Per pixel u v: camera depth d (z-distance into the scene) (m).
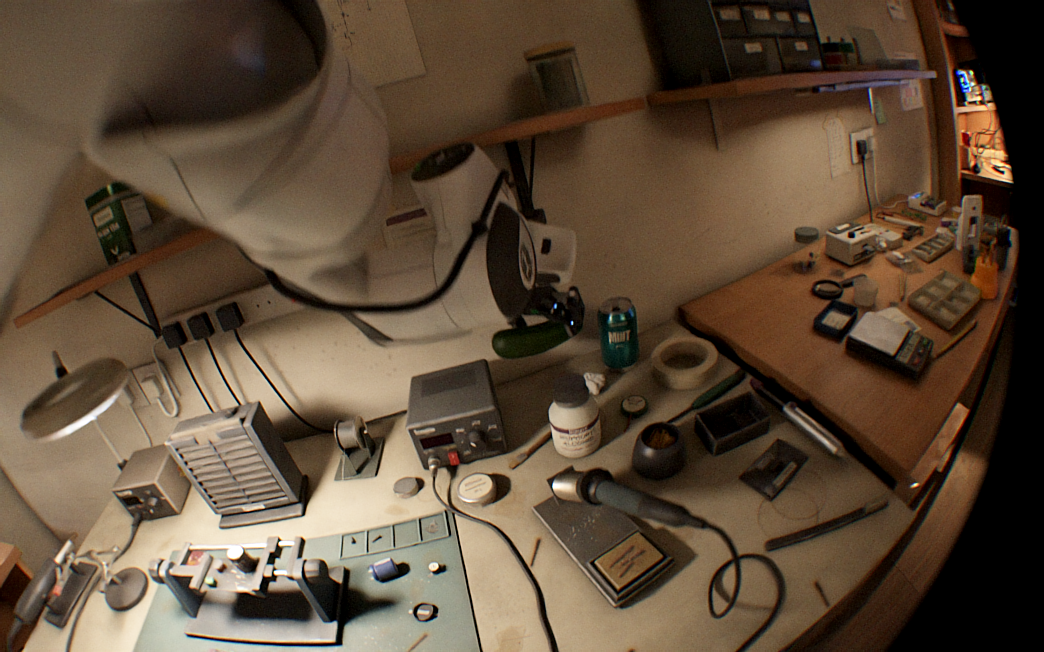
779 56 0.435
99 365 0.330
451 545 0.426
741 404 0.439
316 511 0.539
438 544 0.432
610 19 0.578
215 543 0.501
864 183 0.670
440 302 0.359
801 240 0.605
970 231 0.347
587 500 0.333
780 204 0.690
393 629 0.330
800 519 0.257
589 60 0.598
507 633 0.298
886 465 0.223
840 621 0.356
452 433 0.538
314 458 0.665
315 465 0.646
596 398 0.597
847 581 0.159
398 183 0.640
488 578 0.370
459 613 0.333
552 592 0.328
